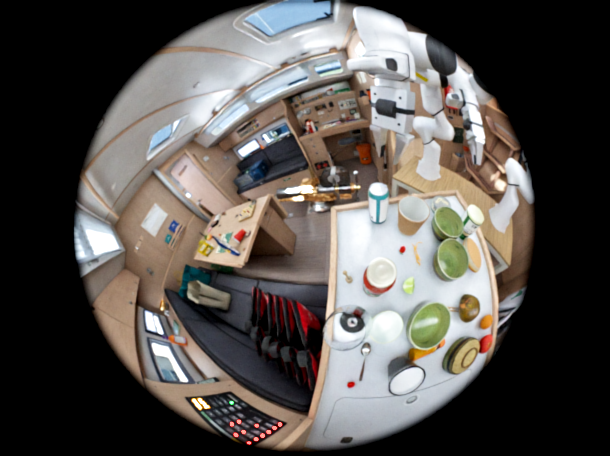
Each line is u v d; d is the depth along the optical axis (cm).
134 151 28.0
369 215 43.7
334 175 133.4
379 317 25.3
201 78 28.7
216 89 57.9
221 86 58.1
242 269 180.3
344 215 51.7
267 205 118.4
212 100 74.6
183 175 170.9
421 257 29.6
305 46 37.7
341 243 45.2
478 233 18.2
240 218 118.5
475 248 16.0
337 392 14.5
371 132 148.5
